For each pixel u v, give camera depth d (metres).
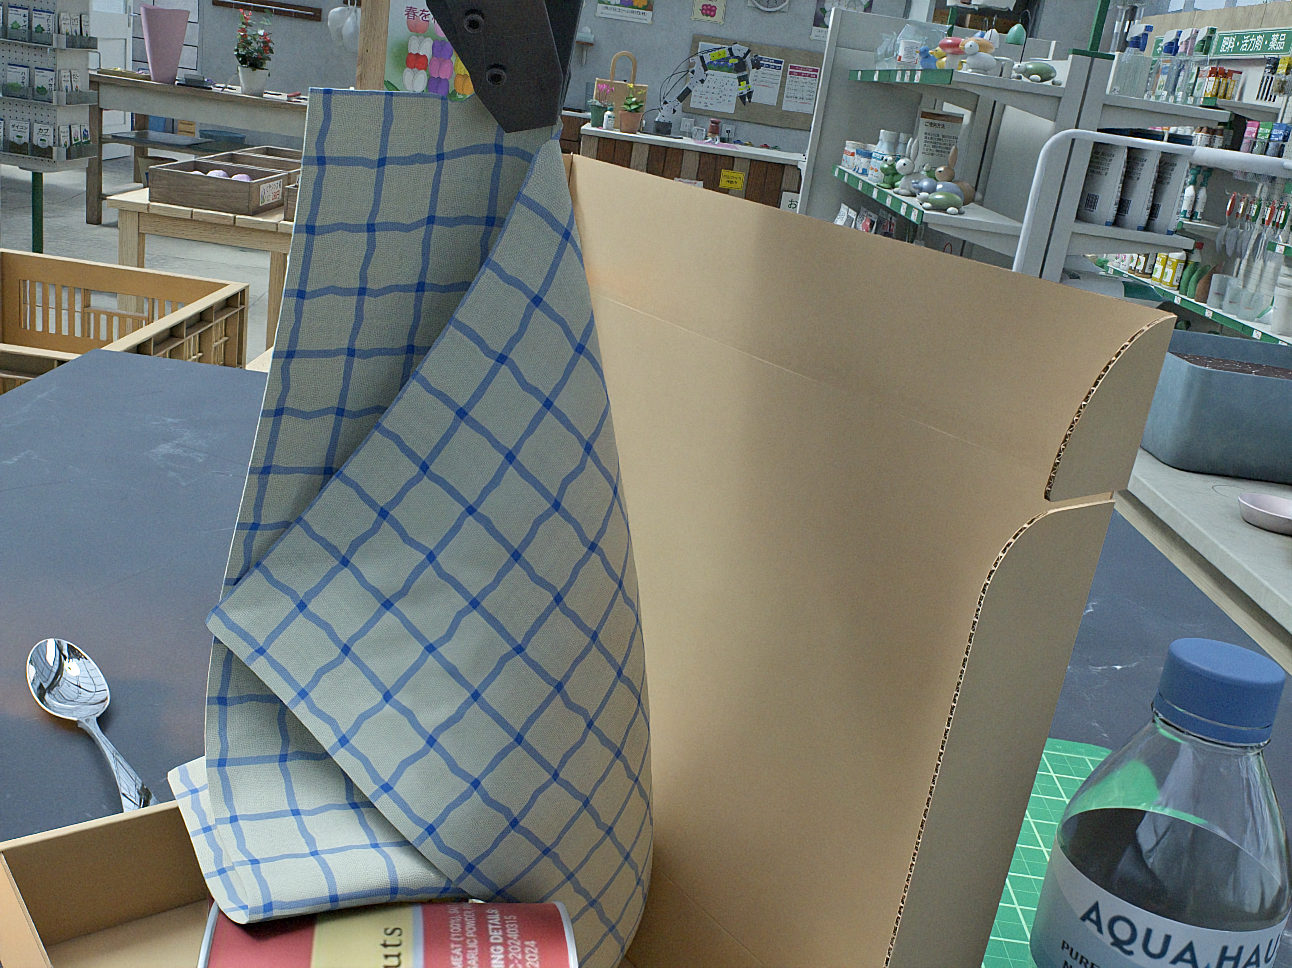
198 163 3.040
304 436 0.366
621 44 8.480
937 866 0.320
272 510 0.372
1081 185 3.338
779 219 0.393
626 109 6.826
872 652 0.378
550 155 0.352
